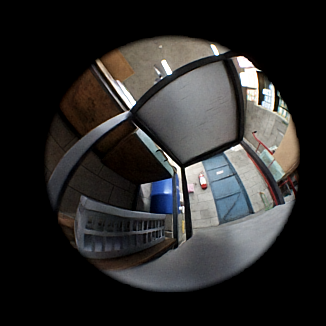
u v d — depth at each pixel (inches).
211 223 44.00
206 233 6.44
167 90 7.93
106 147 18.12
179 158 20.53
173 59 23.17
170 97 8.85
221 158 80.55
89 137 3.54
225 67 3.41
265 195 30.20
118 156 16.42
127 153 15.81
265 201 27.73
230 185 57.98
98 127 4.38
